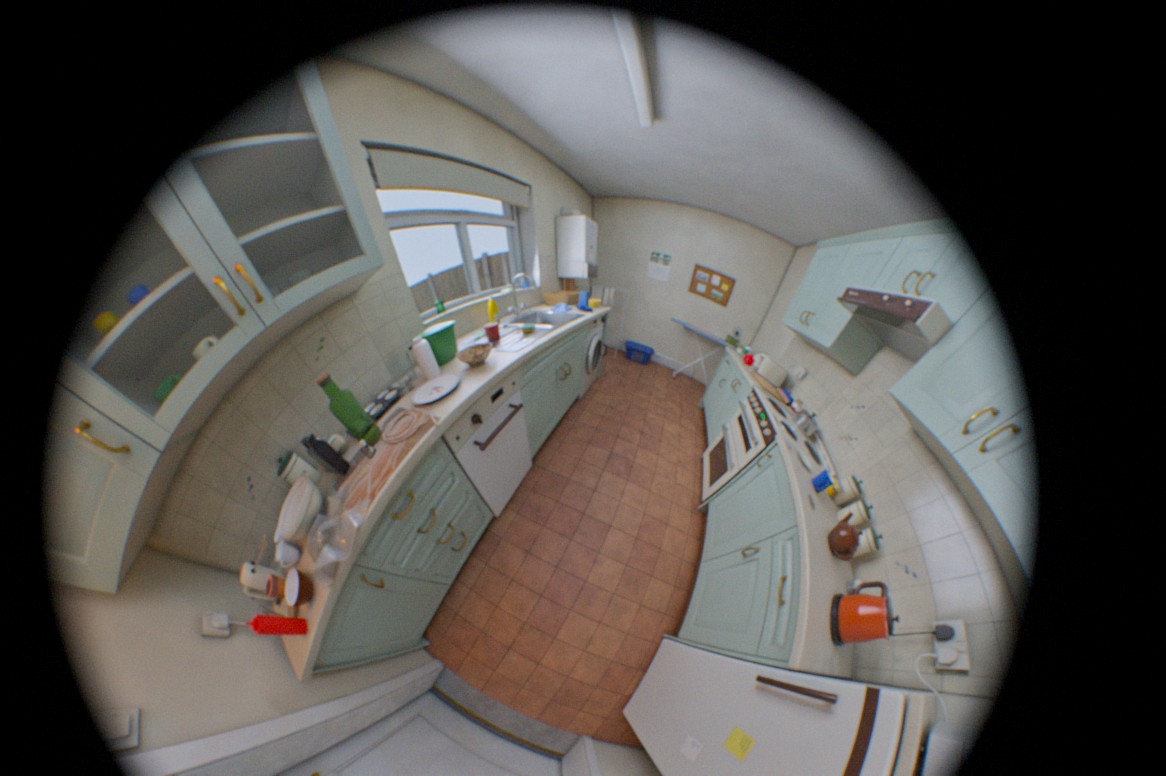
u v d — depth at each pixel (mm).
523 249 796
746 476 740
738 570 593
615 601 1056
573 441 1607
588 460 1513
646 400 1853
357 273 160
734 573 612
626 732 607
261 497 274
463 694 809
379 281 318
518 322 1039
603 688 802
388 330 521
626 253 1073
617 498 1357
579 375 1469
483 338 852
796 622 183
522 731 678
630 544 1206
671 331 1773
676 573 1082
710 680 364
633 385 1991
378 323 457
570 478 1451
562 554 1215
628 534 1237
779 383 652
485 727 687
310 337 243
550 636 993
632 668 842
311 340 254
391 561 554
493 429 809
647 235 733
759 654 260
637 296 1580
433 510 678
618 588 1090
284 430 314
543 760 518
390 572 560
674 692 479
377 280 310
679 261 849
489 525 1329
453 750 414
